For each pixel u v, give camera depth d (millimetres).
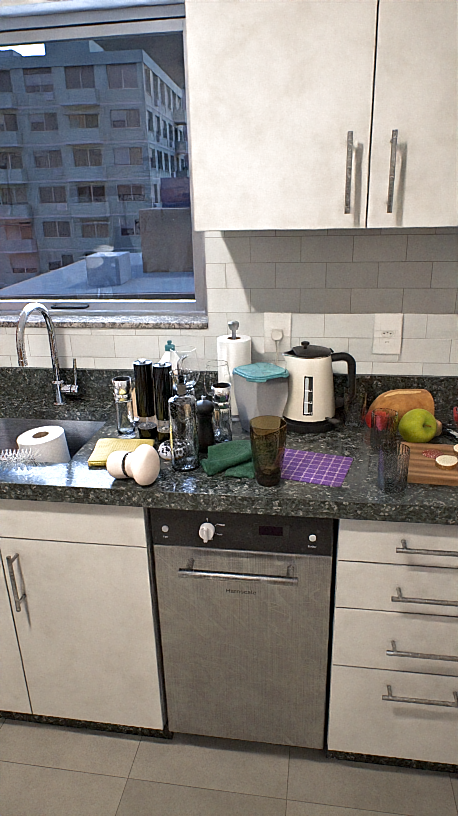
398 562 1320
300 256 1686
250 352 1689
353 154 1279
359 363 1772
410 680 1434
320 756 1673
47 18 1663
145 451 1317
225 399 1479
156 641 1532
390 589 1349
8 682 1659
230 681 1540
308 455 1471
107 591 1482
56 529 1437
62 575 1487
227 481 1353
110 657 1563
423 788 1574
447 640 1375
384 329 1715
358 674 1452
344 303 1715
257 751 1694
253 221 1362
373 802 1542
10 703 1690
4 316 1977
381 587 1351
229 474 1366
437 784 1584
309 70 1234
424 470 1341
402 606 1360
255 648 1486
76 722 1776
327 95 1246
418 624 1371
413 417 1471
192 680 1559
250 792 1577
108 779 1623
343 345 1760
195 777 1622
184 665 1545
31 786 1608
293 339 1777
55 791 1593
